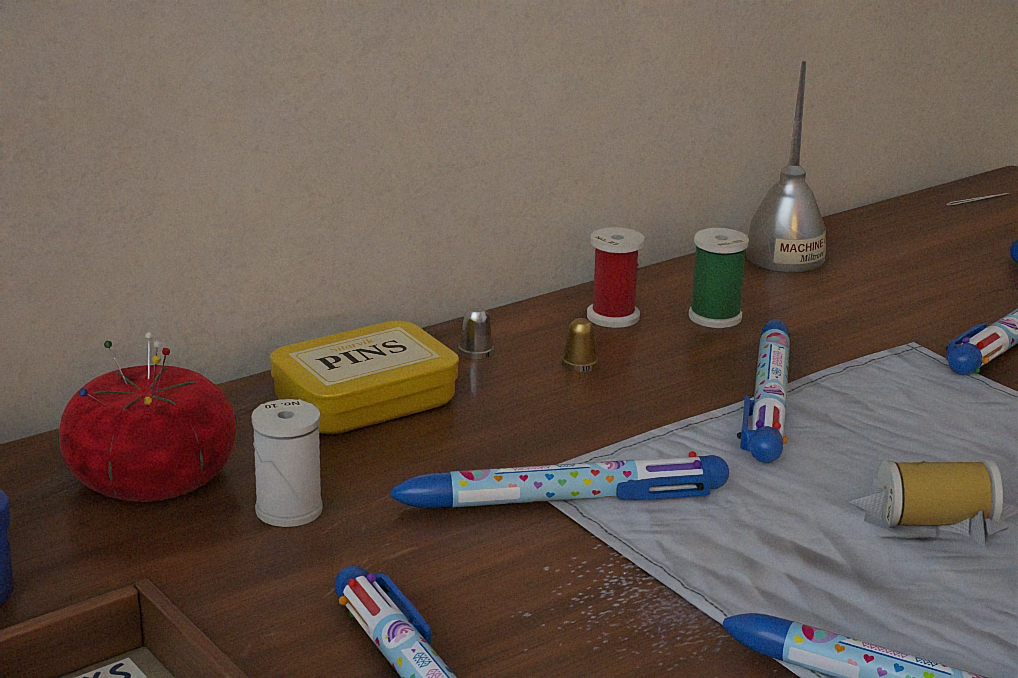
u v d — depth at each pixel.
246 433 0.801
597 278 0.911
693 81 0.991
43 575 0.691
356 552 0.711
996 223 1.062
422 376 0.809
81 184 0.788
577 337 0.861
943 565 0.709
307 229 0.870
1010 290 0.969
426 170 0.901
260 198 0.847
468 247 0.936
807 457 0.789
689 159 1.011
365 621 0.653
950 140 1.148
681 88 0.987
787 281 0.974
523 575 0.698
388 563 0.704
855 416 0.827
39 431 0.821
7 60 0.747
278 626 0.663
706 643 0.659
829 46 1.047
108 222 0.803
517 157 0.934
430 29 0.871
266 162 0.842
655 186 1.003
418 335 0.844
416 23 0.865
